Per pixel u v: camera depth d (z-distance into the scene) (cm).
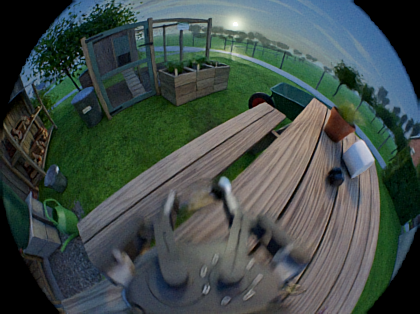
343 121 33.7
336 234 21.8
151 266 5.1
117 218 47.3
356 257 16.0
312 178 31.5
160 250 5.7
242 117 91.5
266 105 107.3
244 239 6.9
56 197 73.5
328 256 18.7
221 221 23.9
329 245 20.4
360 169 27.2
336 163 36.4
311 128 45.8
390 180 112.1
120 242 6.0
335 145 42.7
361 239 19.2
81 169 100.0
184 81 144.5
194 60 154.3
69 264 42.0
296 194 28.4
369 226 21.5
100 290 10.7
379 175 147.0
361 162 26.3
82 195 85.3
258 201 26.8
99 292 10.3
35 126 75.2
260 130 85.5
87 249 33.2
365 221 22.7
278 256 6.4
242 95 202.6
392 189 103.6
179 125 145.7
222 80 188.4
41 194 64.9
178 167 64.0
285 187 29.1
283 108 114.5
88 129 134.9
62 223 48.1
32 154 52.7
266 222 8.9
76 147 115.3
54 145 111.7
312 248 20.5
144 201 52.6
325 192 29.1
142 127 140.5
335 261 17.4
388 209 91.3
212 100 182.6
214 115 161.3
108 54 120.0
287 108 110.6
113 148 120.1
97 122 140.8
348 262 16.0
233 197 13.8
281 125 166.9
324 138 43.8
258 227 9.5
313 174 32.3
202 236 22.0
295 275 5.3
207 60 186.5
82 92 97.7
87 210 79.2
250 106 162.1
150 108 162.9
